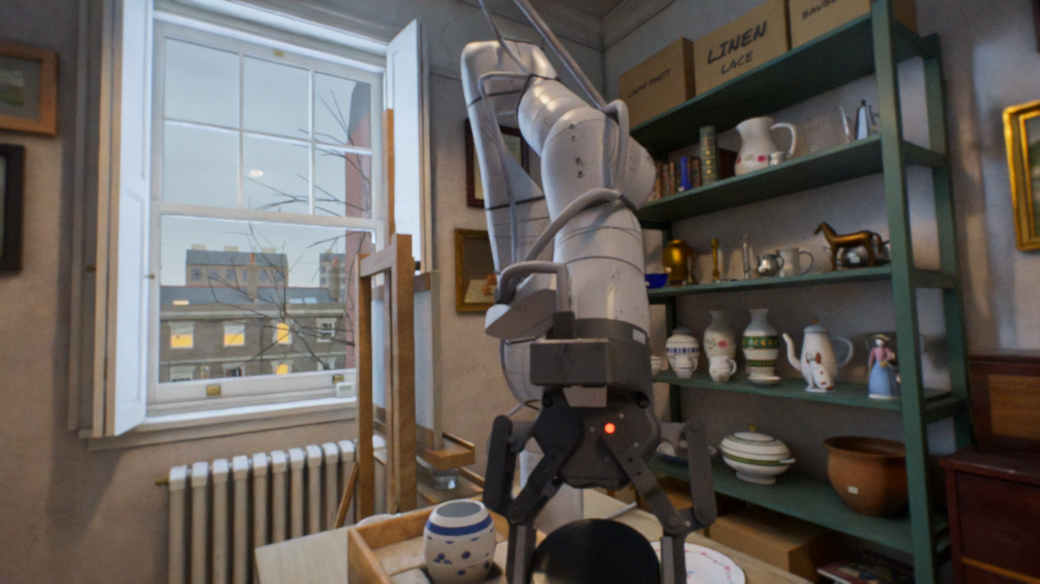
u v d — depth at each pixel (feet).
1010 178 4.684
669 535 0.908
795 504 5.344
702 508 0.896
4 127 5.048
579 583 0.892
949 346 4.991
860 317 5.890
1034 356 3.922
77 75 5.481
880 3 4.532
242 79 6.894
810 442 6.375
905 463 4.832
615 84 9.564
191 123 6.535
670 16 8.408
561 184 1.288
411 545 2.081
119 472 5.438
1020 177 4.649
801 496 5.571
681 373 6.720
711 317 7.667
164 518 5.621
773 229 6.821
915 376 4.284
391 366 4.124
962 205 5.090
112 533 5.371
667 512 0.912
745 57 5.843
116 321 4.833
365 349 4.610
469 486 3.761
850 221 5.991
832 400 4.864
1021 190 4.642
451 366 7.638
